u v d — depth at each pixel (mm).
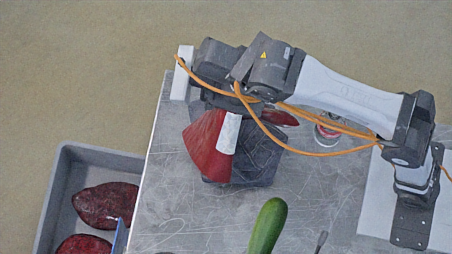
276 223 2217
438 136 2308
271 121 2128
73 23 3272
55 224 3129
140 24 3274
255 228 2225
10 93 3226
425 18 3288
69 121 3211
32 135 3201
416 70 3254
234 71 1823
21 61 3246
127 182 3173
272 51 1794
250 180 2235
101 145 3197
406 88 3243
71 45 3258
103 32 3267
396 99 1824
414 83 3246
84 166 3181
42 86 3231
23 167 3181
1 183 3171
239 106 1957
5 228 3145
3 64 3244
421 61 3260
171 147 2297
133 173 3175
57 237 3138
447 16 3290
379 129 1840
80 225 3146
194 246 2255
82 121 3211
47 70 3241
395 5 3295
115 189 3124
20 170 3179
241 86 1833
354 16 3287
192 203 2273
